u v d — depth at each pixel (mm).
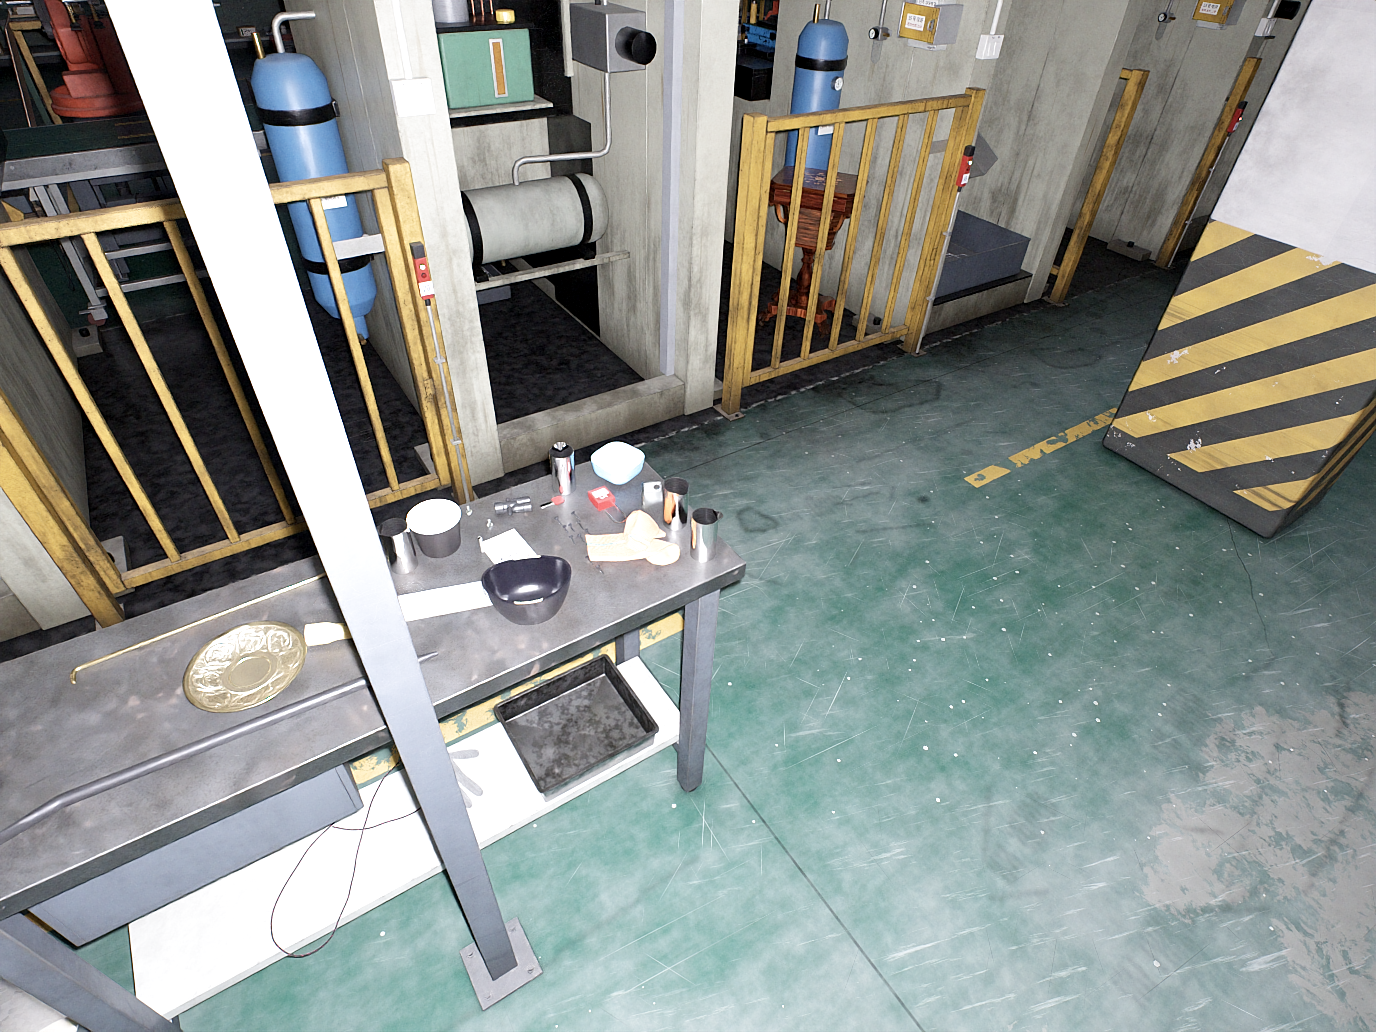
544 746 1810
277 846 1273
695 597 1388
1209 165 4468
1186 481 3003
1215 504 2937
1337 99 2216
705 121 2565
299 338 629
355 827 1640
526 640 1257
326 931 1494
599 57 2632
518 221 2914
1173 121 4609
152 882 1158
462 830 1199
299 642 1204
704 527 1356
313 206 1971
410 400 3324
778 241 4515
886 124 3565
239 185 543
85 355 3545
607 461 1626
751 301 3036
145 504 2165
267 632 1222
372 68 2069
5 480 1914
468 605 1309
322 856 1589
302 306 616
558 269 3110
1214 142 4405
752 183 2695
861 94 3627
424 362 2396
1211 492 2934
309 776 1091
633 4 2622
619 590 1352
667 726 1867
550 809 1713
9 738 1079
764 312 3993
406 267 2215
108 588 2372
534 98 2380
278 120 2466
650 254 3114
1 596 2180
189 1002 1378
